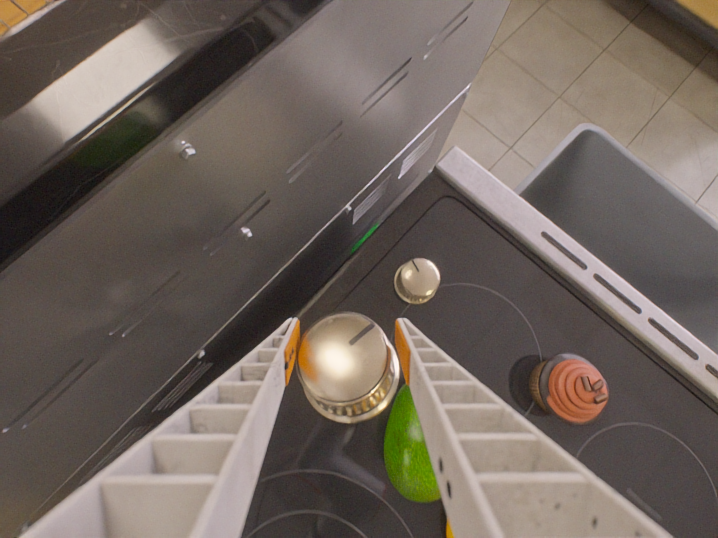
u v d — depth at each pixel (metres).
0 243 0.145
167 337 0.325
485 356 0.398
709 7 1.439
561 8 1.667
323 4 0.188
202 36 0.153
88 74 0.144
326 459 0.369
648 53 1.626
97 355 0.253
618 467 0.376
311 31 0.191
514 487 0.075
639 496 0.371
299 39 0.188
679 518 0.367
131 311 0.247
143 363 0.325
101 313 0.223
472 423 0.102
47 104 0.140
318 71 0.220
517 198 0.429
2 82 0.142
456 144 1.490
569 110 1.545
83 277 0.189
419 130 0.477
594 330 0.408
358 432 0.376
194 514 0.075
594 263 0.413
